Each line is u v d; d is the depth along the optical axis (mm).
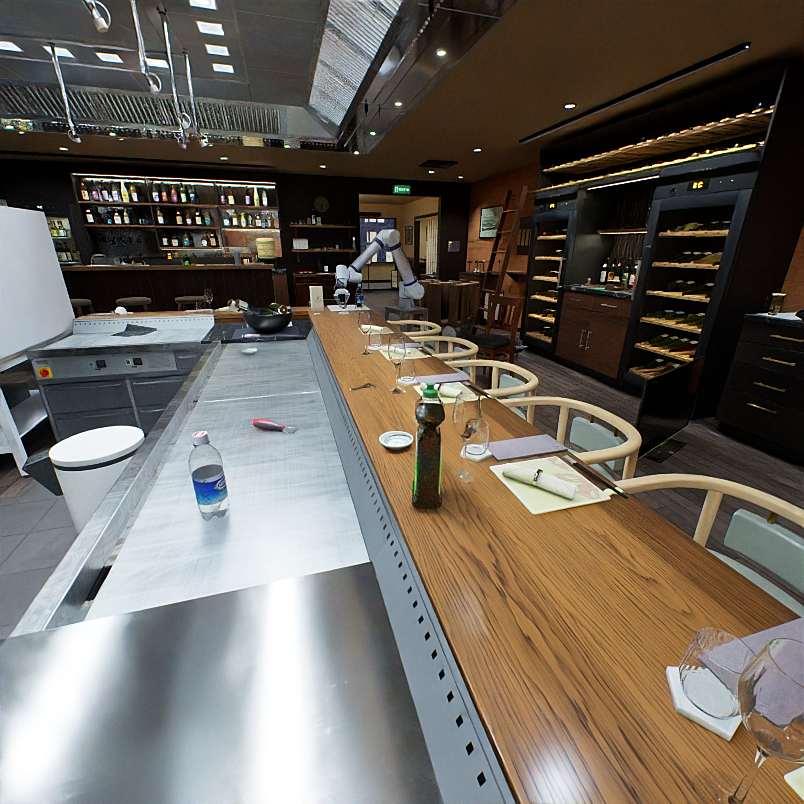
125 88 2646
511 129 4148
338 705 561
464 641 572
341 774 488
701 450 2811
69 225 6183
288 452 1294
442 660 565
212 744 516
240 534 927
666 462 2651
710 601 693
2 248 2379
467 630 588
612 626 646
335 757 504
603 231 4348
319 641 651
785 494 2315
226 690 579
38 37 1995
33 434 2984
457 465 1117
